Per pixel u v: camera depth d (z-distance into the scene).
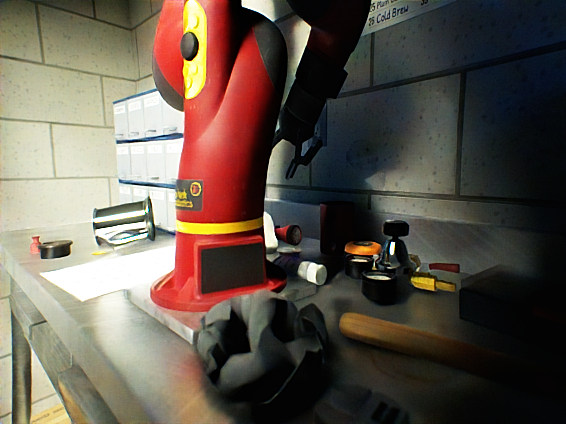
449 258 0.709
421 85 0.755
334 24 0.614
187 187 0.510
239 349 0.404
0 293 1.606
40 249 0.844
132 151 1.237
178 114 0.978
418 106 0.762
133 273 0.703
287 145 1.071
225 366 0.342
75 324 0.505
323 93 0.699
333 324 0.472
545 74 0.612
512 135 0.645
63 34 1.699
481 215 0.686
